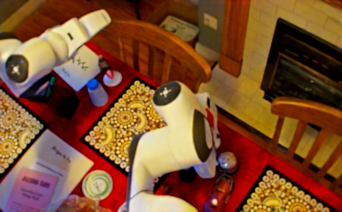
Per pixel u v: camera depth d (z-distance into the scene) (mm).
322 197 966
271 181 1006
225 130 1111
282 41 1537
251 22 1658
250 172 1031
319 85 1721
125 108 1184
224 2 1695
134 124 1149
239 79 2044
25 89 783
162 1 2503
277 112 1097
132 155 700
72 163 1097
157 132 709
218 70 2091
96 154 1110
